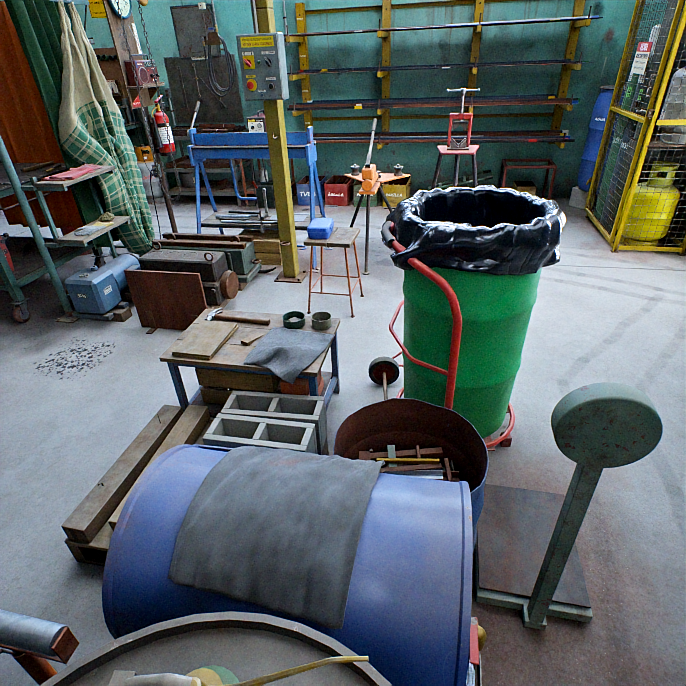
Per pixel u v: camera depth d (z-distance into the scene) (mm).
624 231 3739
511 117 4760
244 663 543
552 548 1157
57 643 799
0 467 1996
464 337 1620
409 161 5204
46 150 3548
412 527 740
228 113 5336
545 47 4388
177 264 2930
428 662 665
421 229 1486
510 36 4399
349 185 5169
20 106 3362
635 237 3688
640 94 3516
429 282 1579
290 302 3208
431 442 1578
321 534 730
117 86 5386
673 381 2302
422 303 1647
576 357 2511
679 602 1405
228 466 851
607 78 4416
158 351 2739
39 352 2785
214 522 760
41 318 3159
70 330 2999
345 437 1470
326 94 5012
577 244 3898
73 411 2298
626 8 4115
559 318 2871
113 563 771
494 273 1441
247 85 2720
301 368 1786
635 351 2536
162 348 2765
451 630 661
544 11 4246
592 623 1364
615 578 1475
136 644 559
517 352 1733
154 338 2869
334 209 5057
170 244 3372
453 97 4667
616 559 1529
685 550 1545
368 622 683
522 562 1467
